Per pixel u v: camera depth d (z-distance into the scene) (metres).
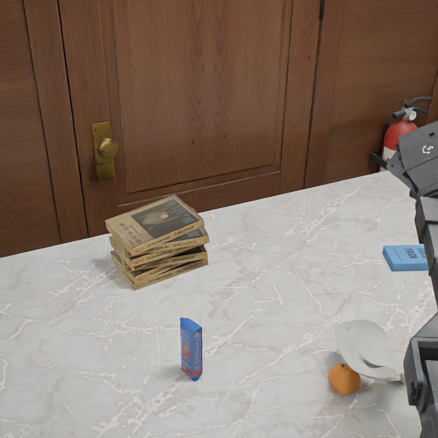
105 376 0.966
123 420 0.889
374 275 1.216
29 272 1.214
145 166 1.544
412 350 0.371
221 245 1.309
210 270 1.226
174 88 1.470
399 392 0.942
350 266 1.243
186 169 1.605
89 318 1.091
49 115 1.355
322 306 1.128
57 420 0.888
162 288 1.172
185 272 1.216
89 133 1.426
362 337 1.016
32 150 1.384
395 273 1.223
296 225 1.386
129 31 1.350
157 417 0.895
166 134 1.524
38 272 1.214
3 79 1.277
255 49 1.517
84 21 1.292
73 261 1.250
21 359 0.998
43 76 1.306
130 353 1.013
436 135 0.563
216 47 1.466
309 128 1.725
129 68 1.393
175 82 1.463
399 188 1.554
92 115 1.407
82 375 0.968
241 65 1.522
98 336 1.049
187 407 0.912
